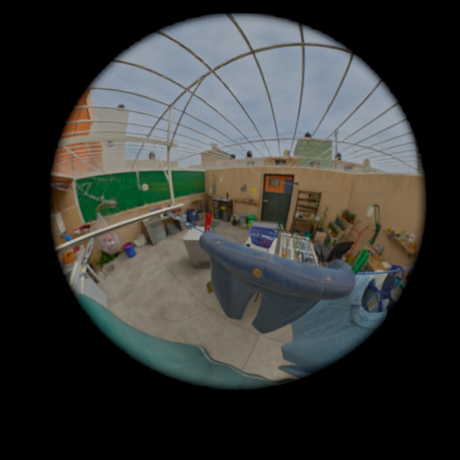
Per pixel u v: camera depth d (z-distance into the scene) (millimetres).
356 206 1527
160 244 2204
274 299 171
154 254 1795
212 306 973
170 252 1992
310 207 2552
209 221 251
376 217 822
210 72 165
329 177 2088
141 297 738
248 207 3679
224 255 161
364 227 1135
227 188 3945
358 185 1471
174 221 3159
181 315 732
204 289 1247
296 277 105
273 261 137
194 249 1540
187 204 3646
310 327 186
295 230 2695
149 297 810
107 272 725
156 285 1077
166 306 789
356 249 1218
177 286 1195
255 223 2392
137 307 542
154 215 347
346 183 1840
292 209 2878
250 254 155
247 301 245
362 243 1081
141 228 2064
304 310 140
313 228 2573
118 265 1057
